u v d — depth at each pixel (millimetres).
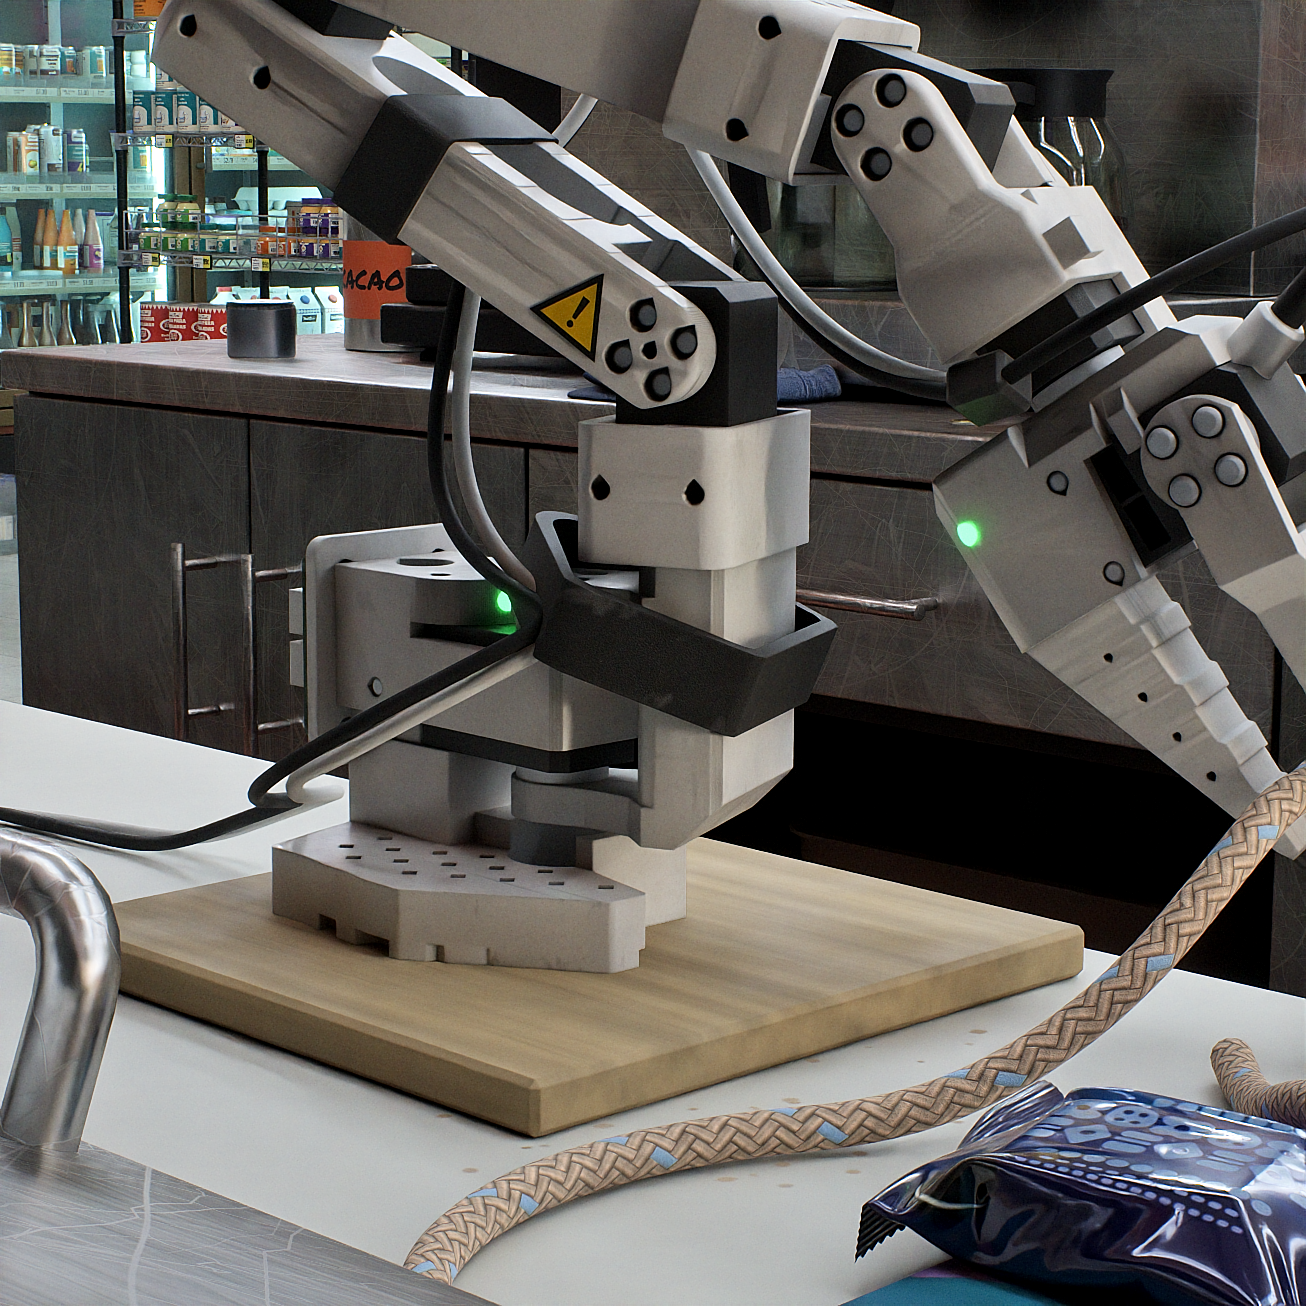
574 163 643
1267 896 2358
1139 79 2322
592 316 597
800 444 629
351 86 610
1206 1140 472
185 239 7007
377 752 668
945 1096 534
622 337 595
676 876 650
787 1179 521
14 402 2727
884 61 578
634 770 649
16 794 827
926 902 667
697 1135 521
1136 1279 442
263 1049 594
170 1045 596
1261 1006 628
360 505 2404
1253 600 563
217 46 621
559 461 2238
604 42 590
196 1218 383
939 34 2452
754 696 603
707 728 602
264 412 2461
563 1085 542
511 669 608
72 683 2714
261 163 7409
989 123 586
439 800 654
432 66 651
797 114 573
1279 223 538
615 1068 551
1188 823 2406
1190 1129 477
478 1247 479
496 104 646
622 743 638
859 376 2201
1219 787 582
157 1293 317
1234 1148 468
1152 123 2318
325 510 2436
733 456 594
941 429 1993
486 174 602
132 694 2651
